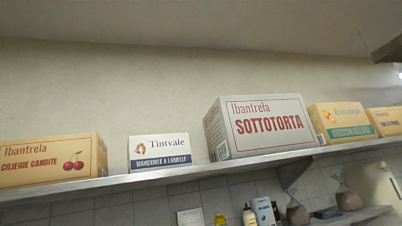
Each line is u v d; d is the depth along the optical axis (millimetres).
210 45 1844
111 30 1494
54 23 1357
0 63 1314
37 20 1316
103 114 1367
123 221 1148
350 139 1372
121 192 1203
